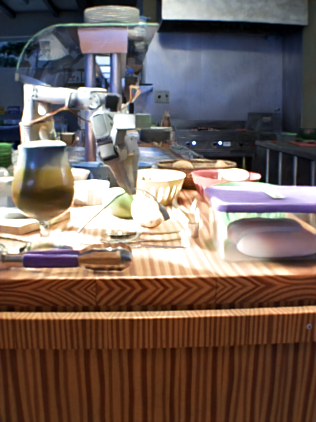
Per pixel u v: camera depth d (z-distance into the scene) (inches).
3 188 39.73
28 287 27.46
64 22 368.82
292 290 28.34
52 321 26.15
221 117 247.22
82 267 28.35
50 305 27.71
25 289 27.47
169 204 48.41
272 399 29.54
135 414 29.20
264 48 242.28
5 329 26.09
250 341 26.96
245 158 251.42
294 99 228.91
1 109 377.47
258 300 28.33
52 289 27.56
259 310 27.20
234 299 28.23
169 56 240.63
